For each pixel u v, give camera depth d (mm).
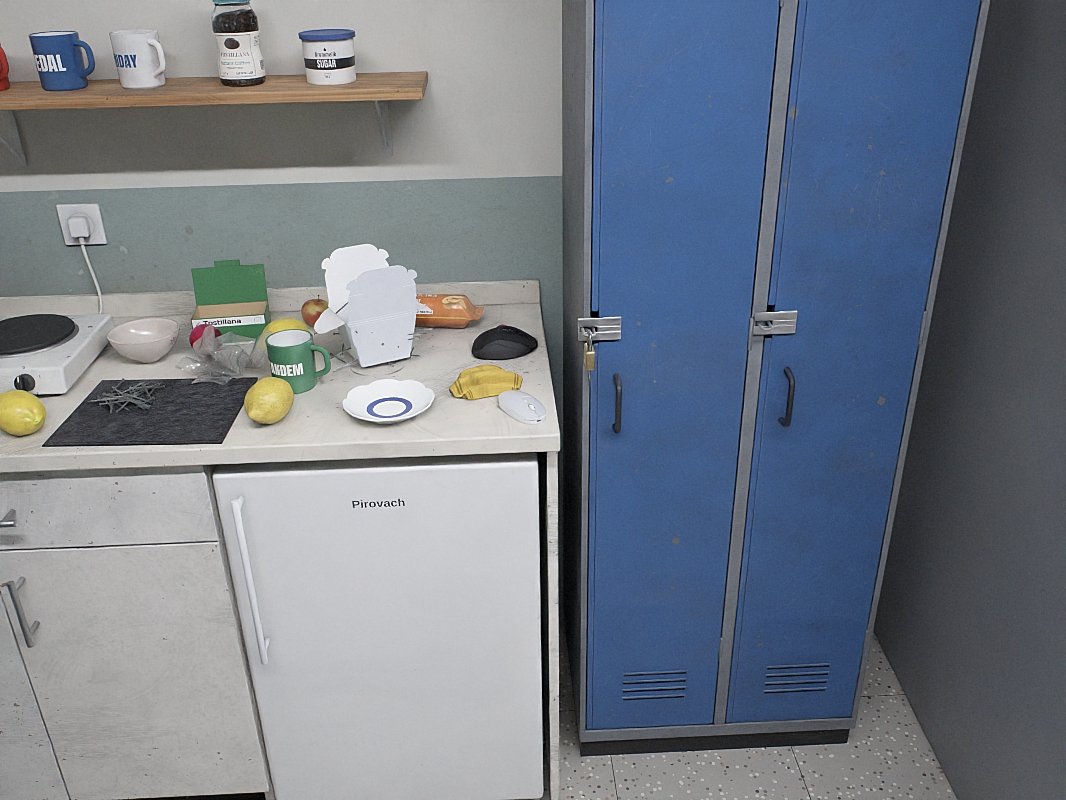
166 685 1770
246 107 1871
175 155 1906
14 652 1719
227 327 1873
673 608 1912
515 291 2052
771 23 1420
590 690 2000
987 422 1813
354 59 1740
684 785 2032
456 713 1836
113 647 1724
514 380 1686
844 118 1488
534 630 1753
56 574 1647
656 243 1565
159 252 1993
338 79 1719
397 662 1772
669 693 2015
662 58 1435
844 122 1491
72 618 1691
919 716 2163
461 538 1653
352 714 1825
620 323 1620
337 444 1536
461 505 1622
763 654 1978
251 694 1806
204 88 1711
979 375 1841
